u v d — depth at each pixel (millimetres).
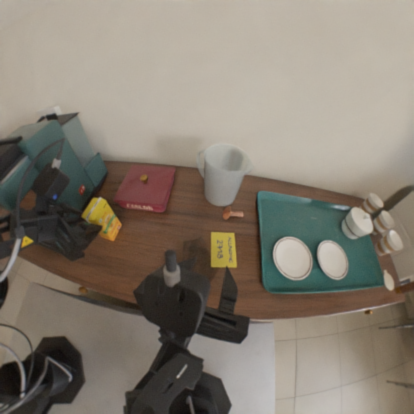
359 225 354
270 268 354
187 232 405
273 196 482
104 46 268
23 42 210
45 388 181
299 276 328
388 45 161
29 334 294
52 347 288
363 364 629
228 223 428
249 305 306
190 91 370
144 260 353
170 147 526
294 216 449
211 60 301
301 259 360
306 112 361
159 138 500
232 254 374
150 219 421
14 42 201
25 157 217
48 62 274
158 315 105
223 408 253
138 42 269
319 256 359
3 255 121
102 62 302
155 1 195
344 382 582
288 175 552
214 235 402
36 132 220
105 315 389
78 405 213
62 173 181
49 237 201
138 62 310
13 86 306
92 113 428
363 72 231
